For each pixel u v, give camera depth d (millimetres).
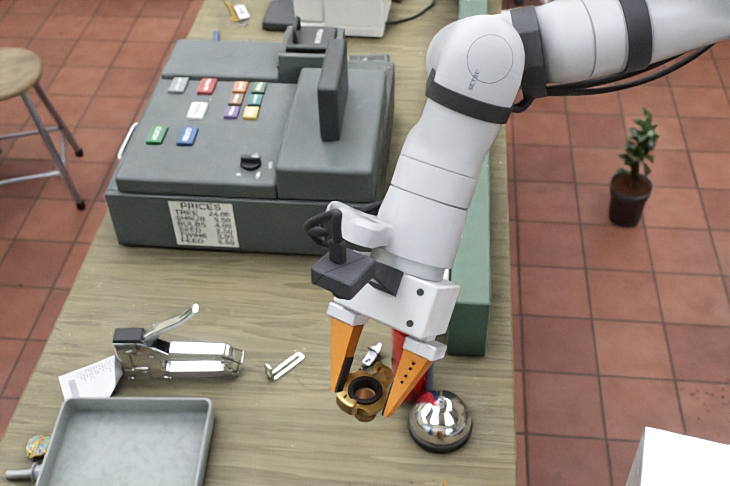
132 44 3659
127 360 1200
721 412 2264
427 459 1125
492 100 701
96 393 1214
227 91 1491
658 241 2727
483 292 1183
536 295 2576
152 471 1119
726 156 3021
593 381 2346
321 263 647
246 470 1121
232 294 1344
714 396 2301
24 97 2667
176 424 1170
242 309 1321
